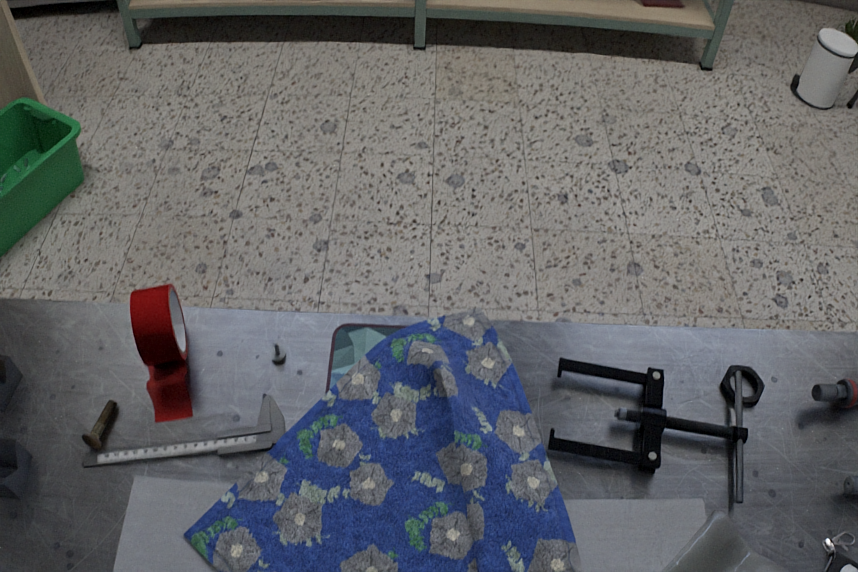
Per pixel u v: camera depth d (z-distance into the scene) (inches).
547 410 29.04
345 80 99.98
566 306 76.29
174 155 90.23
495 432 27.71
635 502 26.47
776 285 78.48
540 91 99.16
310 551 25.09
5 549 24.72
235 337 31.01
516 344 30.99
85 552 24.91
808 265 80.45
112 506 26.10
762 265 80.25
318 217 83.67
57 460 27.16
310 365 30.21
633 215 84.70
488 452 26.85
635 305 76.48
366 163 89.39
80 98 98.09
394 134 92.84
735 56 107.19
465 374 29.60
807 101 100.06
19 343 30.55
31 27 111.08
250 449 27.50
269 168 88.71
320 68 101.76
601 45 107.03
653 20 98.38
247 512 25.93
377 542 25.36
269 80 99.98
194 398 29.12
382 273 78.70
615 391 29.59
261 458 27.24
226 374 29.86
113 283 77.38
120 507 26.09
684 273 79.33
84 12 113.25
